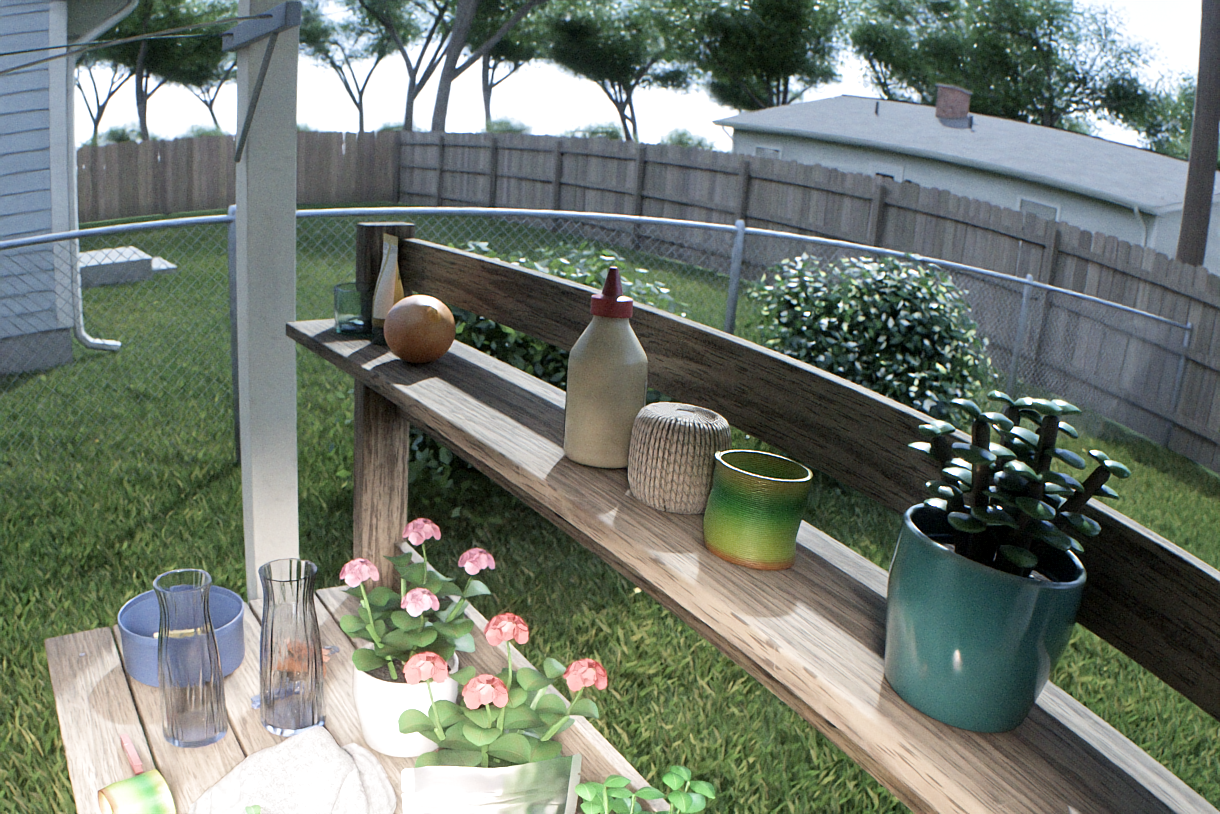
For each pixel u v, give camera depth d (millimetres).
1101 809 459
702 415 717
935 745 498
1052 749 503
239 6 1404
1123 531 473
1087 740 513
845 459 669
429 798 850
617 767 1079
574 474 799
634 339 761
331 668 1407
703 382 792
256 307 1706
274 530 1982
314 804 1090
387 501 1497
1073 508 459
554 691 1198
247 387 1804
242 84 1474
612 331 752
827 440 681
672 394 835
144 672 1346
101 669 1394
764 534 648
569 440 812
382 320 1164
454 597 1390
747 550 657
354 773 1142
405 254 1263
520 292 1022
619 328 753
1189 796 473
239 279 1717
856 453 658
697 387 801
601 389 769
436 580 1140
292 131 1529
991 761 489
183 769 1208
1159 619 464
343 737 1271
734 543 658
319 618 1526
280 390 1819
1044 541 474
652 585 939
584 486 776
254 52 1413
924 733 507
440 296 1200
